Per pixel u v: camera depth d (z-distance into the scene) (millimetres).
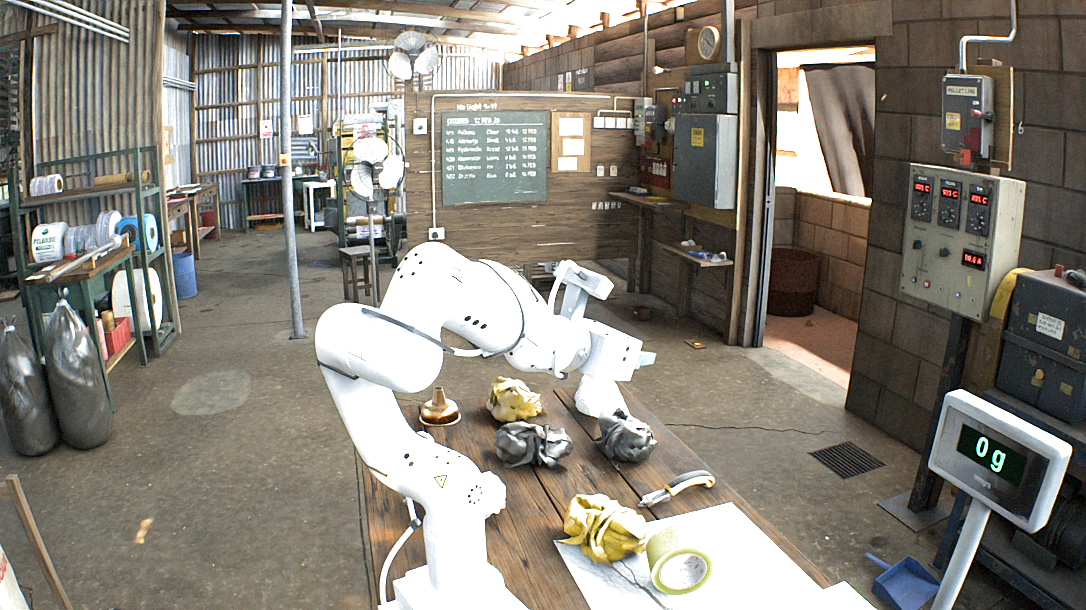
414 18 7524
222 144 9287
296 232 9117
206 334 4536
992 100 1810
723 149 4024
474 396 3602
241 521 2291
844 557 2089
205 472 2623
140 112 4015
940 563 1910
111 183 3799
